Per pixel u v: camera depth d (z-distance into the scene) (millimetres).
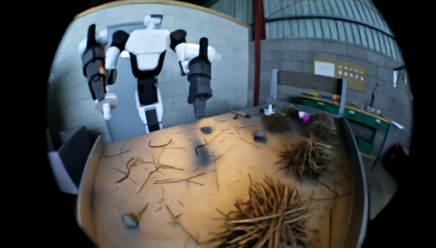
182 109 2090
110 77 329
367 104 1088
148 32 445
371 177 620
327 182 189
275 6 2082
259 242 77
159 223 118
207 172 262
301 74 816
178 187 208
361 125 1248
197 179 238
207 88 355
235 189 215
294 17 1847
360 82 1124
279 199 138
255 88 3012
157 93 686
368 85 993
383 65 532
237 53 2645
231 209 168
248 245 80
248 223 111
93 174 137
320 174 210
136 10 899
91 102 883
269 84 2693
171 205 162
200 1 3959
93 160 165
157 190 188
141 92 609
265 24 2525
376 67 714
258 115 705
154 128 676
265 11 2351
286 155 295
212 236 115
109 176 172
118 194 139
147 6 993
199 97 377
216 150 355
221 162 301
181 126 526
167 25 1412
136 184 186
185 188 208
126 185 172
